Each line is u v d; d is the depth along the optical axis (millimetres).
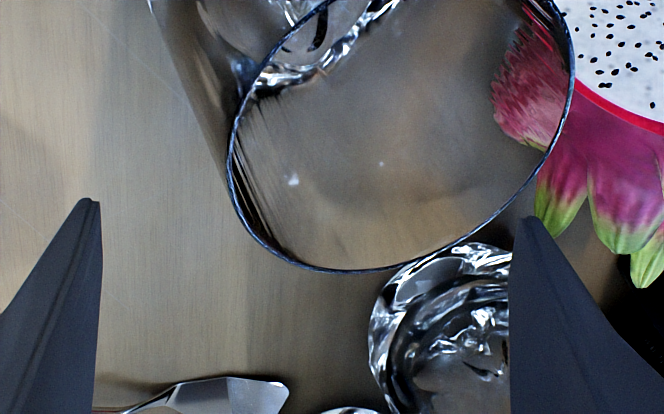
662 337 448
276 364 404
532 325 148
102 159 317
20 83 291
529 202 397
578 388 129
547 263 146
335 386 426
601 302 455
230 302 374
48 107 299
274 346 397
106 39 292
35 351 125
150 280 354
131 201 330
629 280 433
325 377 420
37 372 122
